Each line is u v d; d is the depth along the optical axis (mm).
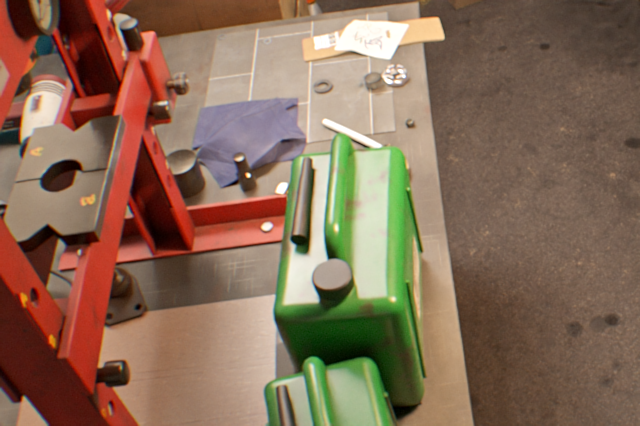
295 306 1042
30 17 801
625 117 2891
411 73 1728
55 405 894
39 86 1567
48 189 1022
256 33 1817
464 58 3099
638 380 2199
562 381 2194
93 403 907
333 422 955
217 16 1858
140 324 1292
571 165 2732
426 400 1221
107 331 1280
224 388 1220
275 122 1615
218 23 1870
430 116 1640
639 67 3076
